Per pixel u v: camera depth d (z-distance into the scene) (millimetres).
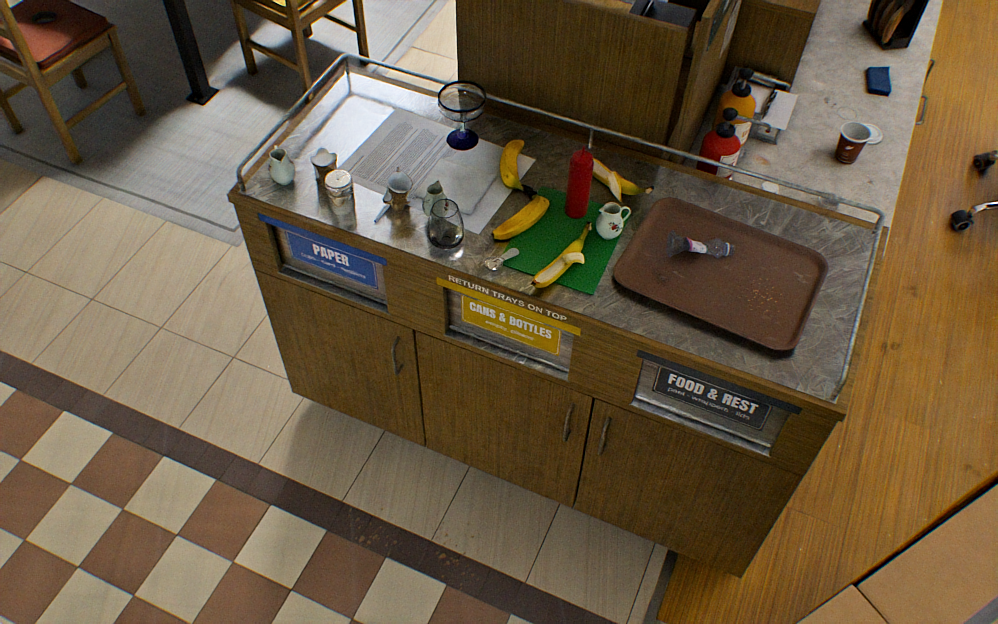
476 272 2004
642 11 2624
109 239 3403
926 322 3192
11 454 2821
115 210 3501
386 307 2263
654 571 2602
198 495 2738
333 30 4262
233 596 2542
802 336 1901
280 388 2988
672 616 2519
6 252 3358
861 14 2835
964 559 1554
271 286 2410
